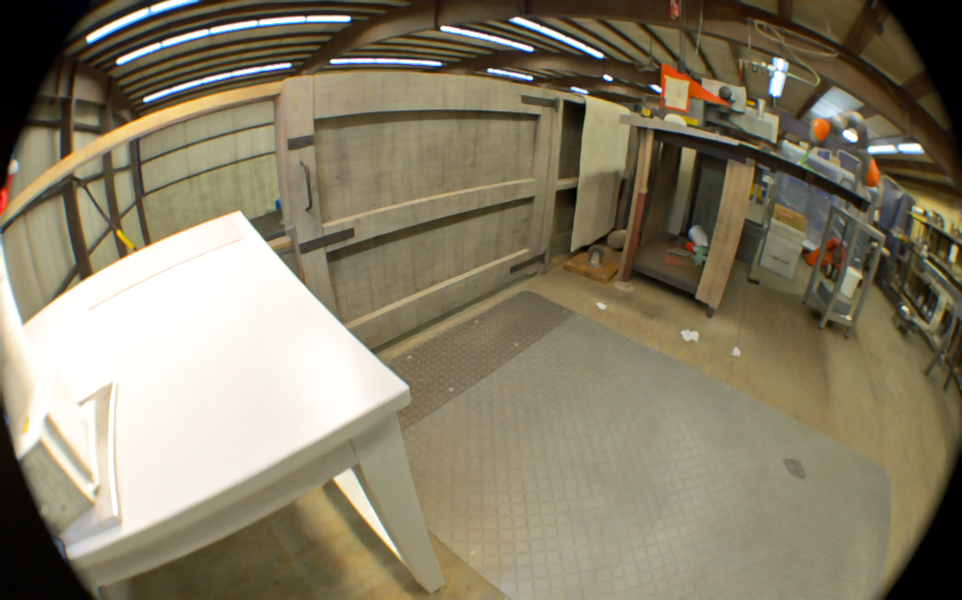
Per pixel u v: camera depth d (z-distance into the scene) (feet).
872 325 5.470
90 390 0.543
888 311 6.375
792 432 3.098
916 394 2.620
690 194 8.679
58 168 0.744
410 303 4.587
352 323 4.052
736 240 4.787
